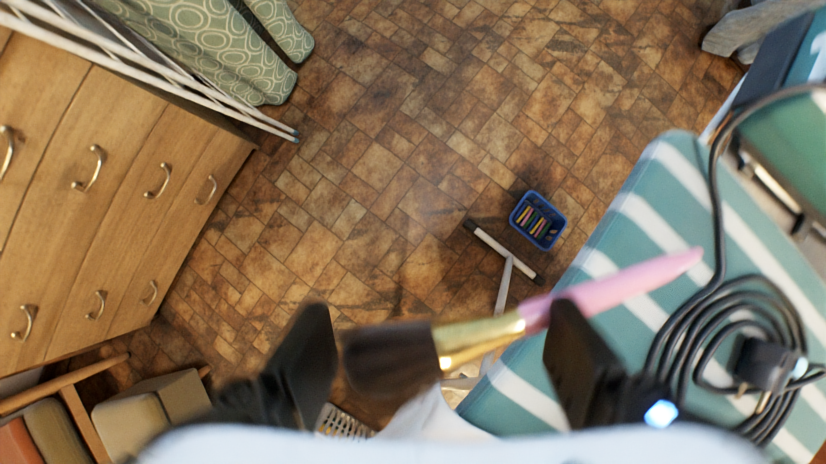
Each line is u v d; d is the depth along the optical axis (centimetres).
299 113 109.5
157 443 5.4
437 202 109.3
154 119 59.8
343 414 111.4
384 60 108.5
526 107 108.0
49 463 68.9
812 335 19.2
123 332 92.4
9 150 33.5
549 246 100.7
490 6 107.3
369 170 109.5
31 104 35.4
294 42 91.5
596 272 19.5
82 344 75.3
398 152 109.2
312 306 10.2
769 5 75.4
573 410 8.0
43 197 45.2
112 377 113.8
